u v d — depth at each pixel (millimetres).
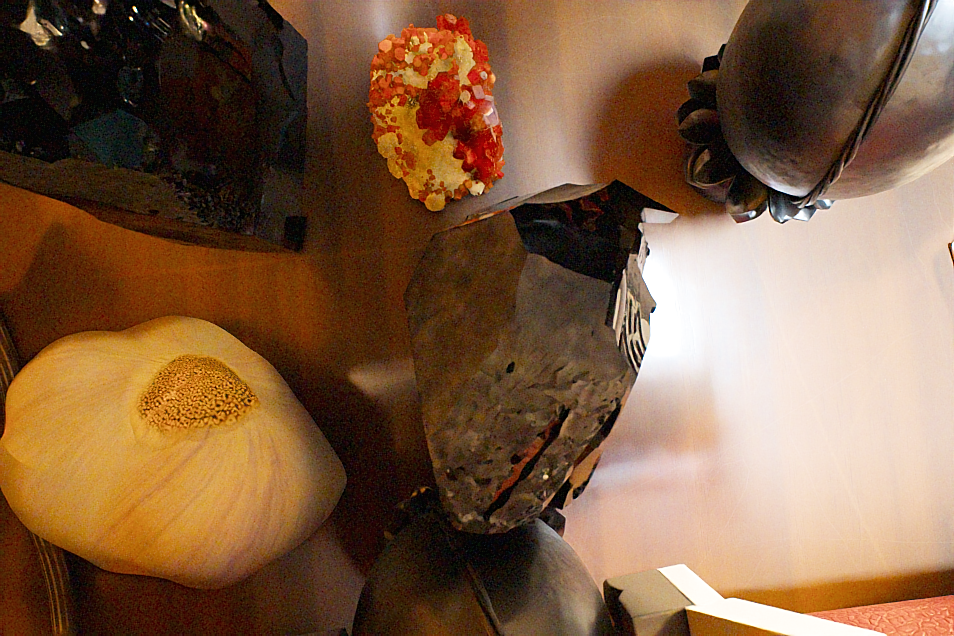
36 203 149
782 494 148
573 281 57
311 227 149
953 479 148
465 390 54
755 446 148
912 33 68
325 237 149
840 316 148
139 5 87
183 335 122
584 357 54
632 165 149
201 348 122
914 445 148
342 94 149
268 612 147
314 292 148
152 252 149
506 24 150
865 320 148
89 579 147
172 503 94
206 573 97
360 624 85
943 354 148
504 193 149
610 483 148
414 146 139
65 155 78
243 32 114
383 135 135
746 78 88
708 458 148
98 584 147
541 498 62
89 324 148
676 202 149
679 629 77
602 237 66
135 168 86
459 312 60
